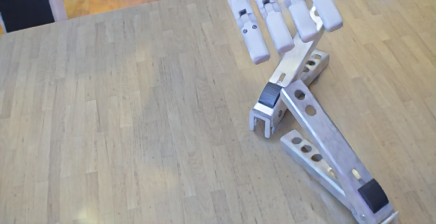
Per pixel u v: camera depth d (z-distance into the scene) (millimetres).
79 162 463
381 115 472
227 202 415
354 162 379
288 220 396
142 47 590
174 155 460
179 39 594
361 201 364
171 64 560
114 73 558
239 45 575
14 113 523
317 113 396
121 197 428
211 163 449
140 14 644
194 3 651
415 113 470
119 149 471
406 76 510
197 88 526
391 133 454
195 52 573
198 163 450
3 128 506
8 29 875
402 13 596
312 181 423
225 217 404
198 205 416
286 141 443
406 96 488
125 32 616
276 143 459
